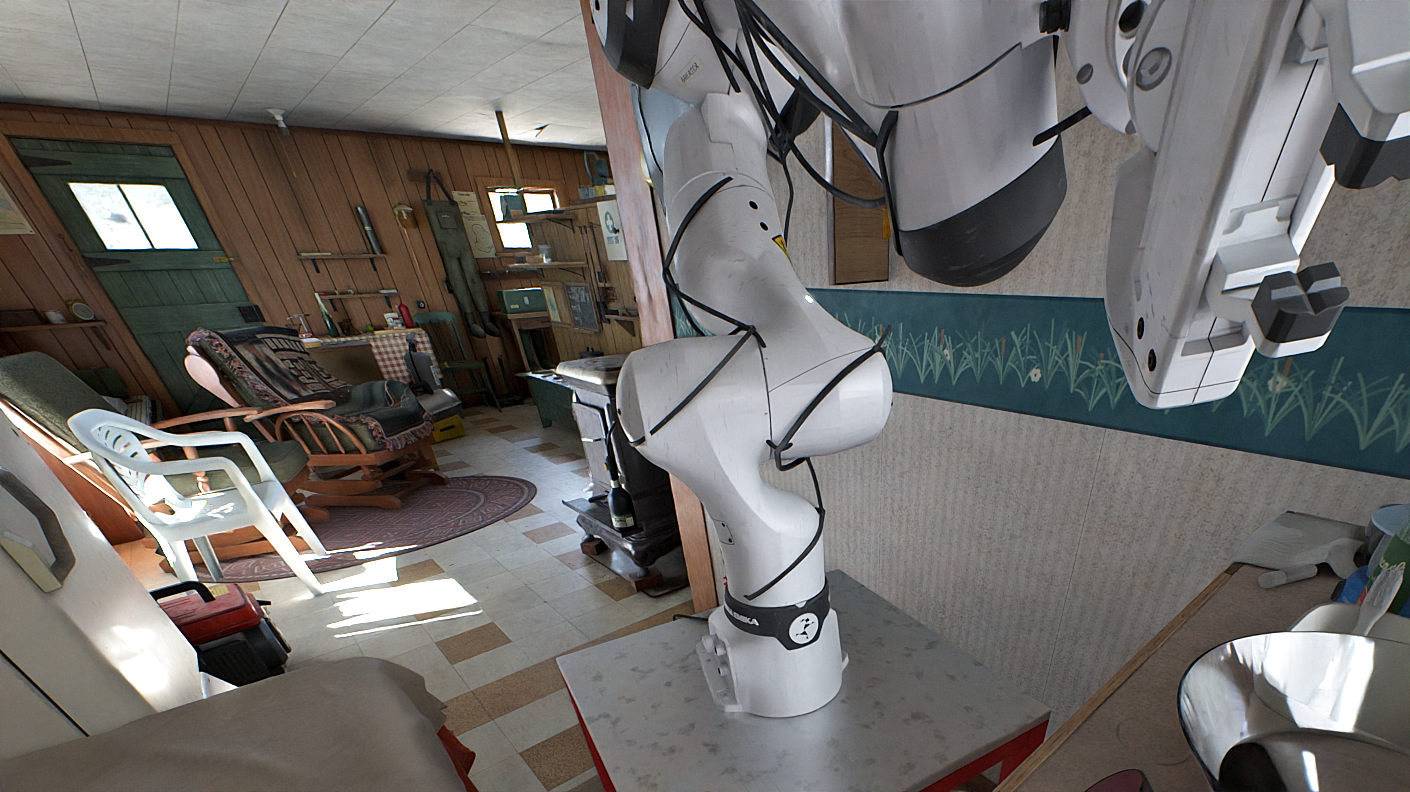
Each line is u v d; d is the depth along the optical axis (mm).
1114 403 984
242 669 2050
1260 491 889
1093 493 1074
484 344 5972
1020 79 273
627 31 477
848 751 639
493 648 2331
